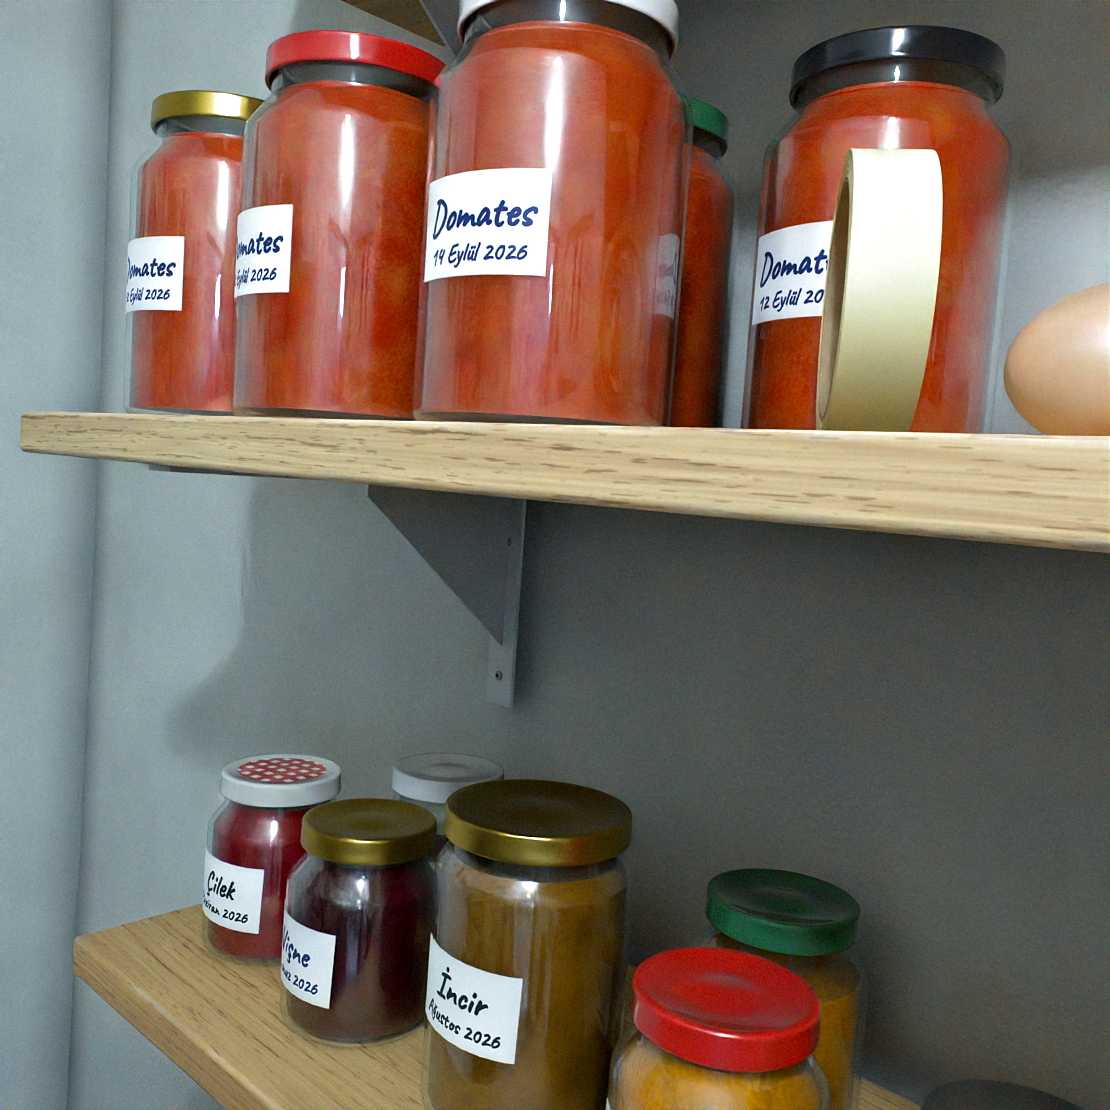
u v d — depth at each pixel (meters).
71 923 1.217
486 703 0.745
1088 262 0.474
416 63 0.459
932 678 0.522
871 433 0.235
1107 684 0.468
